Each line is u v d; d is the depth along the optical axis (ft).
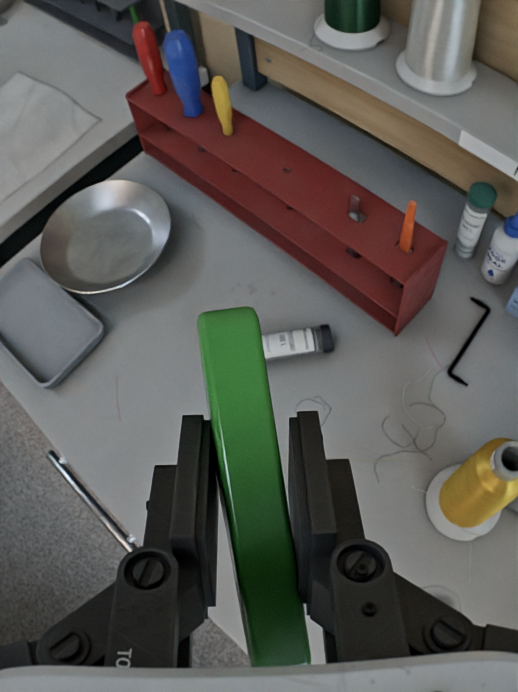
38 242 2.174
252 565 0.412
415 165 2.285
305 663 0.406
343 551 0.368
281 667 0.262
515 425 1.688
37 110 2.745
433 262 1.642
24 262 2.081
